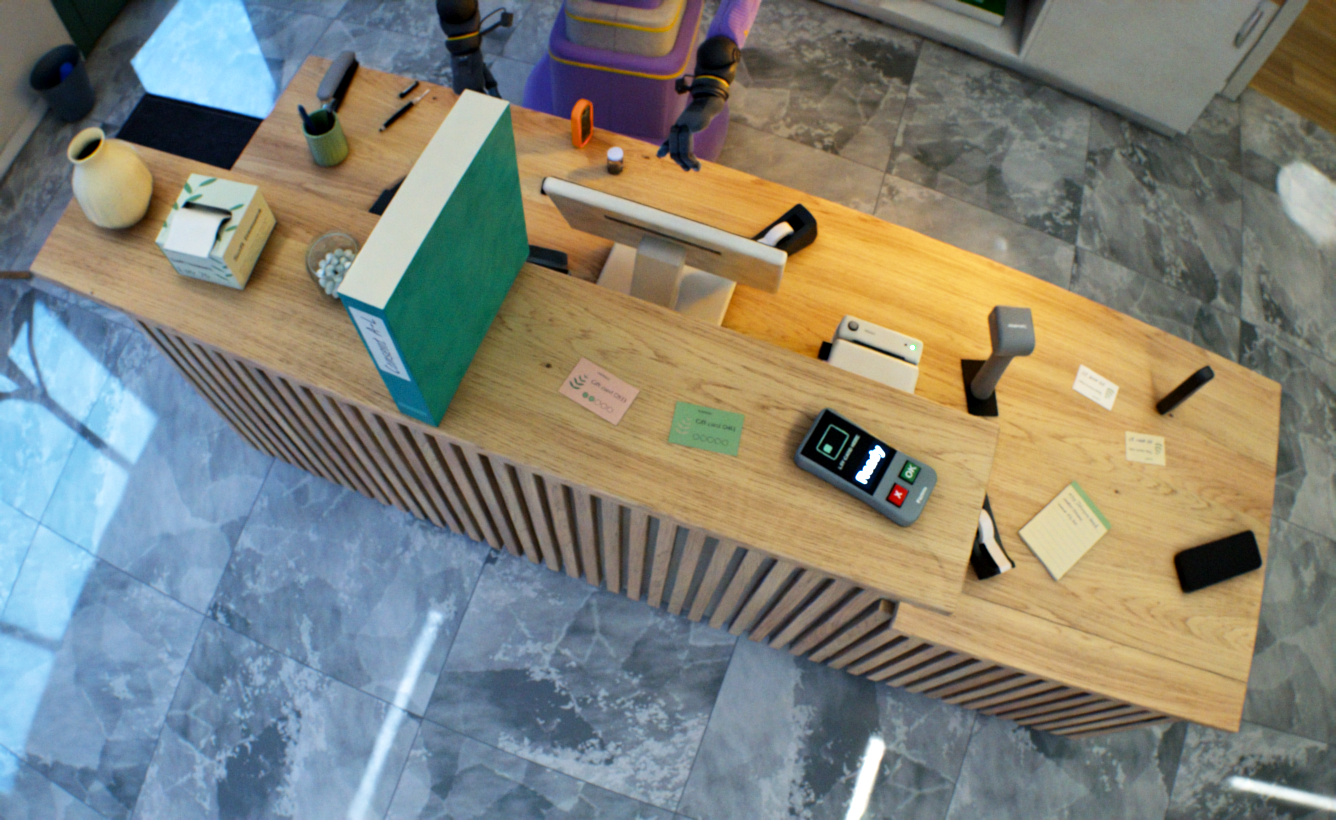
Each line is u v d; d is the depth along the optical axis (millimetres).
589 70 2225
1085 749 2108
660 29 2105
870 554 1147
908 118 2748
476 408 1183
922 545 1154
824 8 2899
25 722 1941
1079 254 2617
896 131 2726
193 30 2758
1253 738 2125
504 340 1219
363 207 1672
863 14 2901
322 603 2133
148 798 1917
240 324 1205
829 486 1175
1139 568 1513
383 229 909
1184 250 2660
